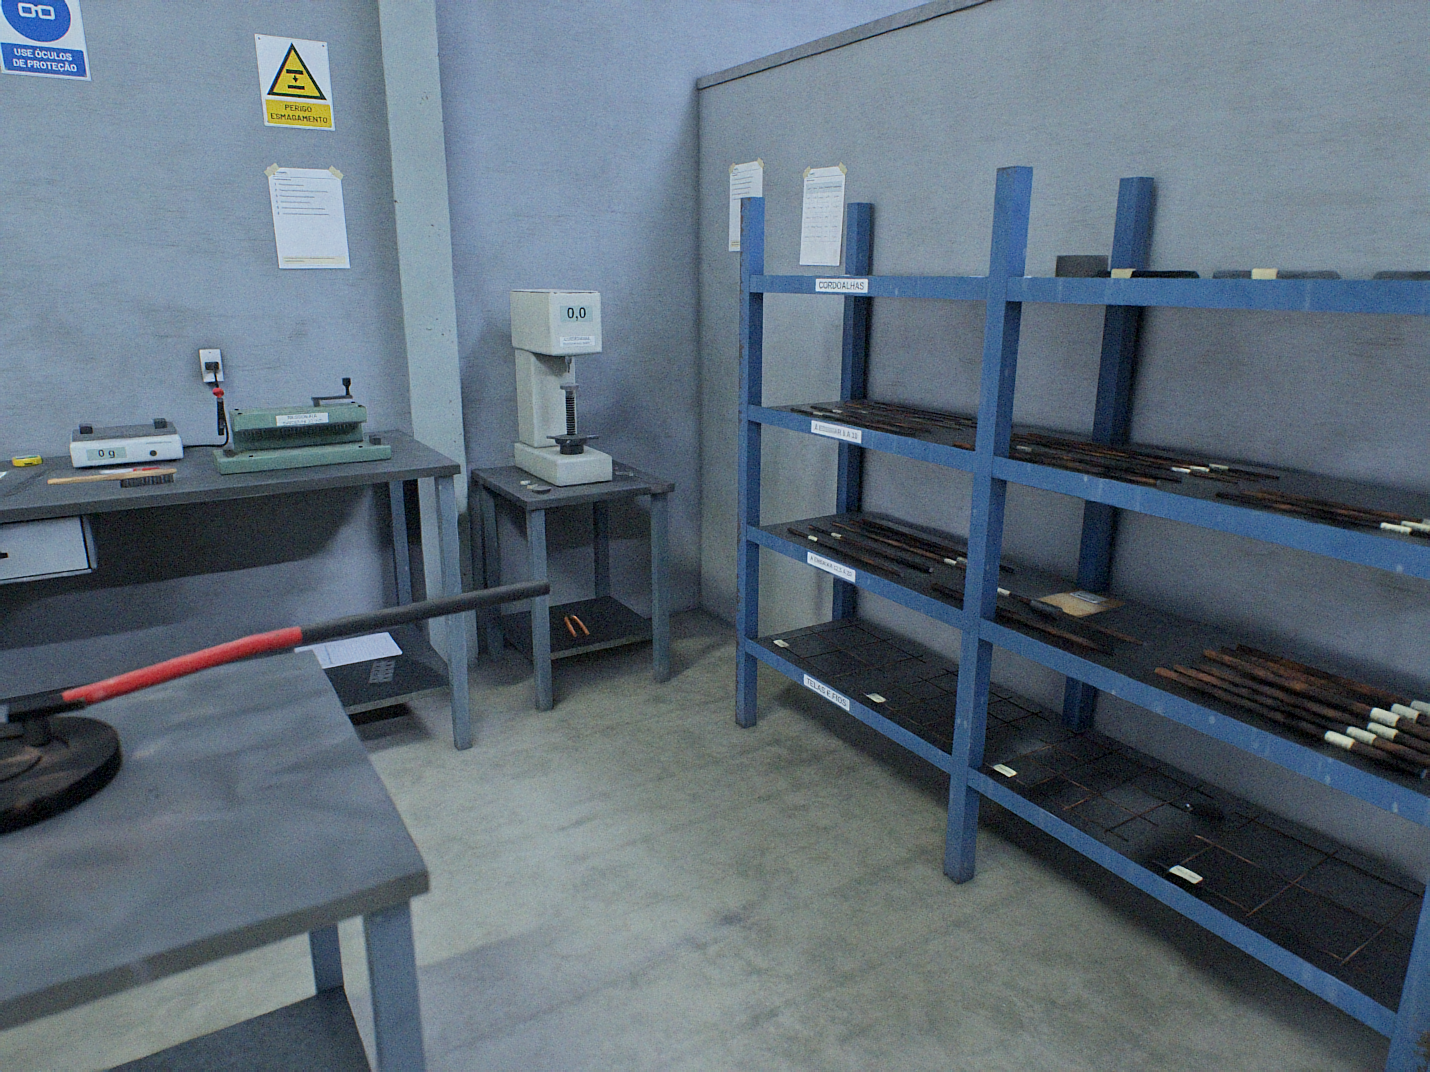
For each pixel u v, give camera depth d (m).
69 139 2.629
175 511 2.969
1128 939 2.068
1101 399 2.178
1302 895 1.741
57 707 1.175
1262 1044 1.787
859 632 3.008
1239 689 1.719
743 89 3.329
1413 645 1.765
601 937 2.068
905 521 2.910
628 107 3.442
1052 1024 1.833
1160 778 2.143
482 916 2.134
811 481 3.293
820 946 2.043
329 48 2.907
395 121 2.931
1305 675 1.767
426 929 2.091
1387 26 1.671
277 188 2.917
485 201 3.252
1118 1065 1.738
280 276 2.976
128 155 2.706
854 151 2.885
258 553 3.124
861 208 2.803
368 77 2.981
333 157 2.980
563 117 3.327
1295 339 1.871
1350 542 1.412
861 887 2.240
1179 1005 1.882
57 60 2.576
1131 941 2.062
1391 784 1.408
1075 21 2.190
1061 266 1.970
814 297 3.144
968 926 2.107
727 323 3.616
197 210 2.822
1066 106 2.240
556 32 3.250
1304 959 1.578
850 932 2.087
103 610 2.927
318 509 3.191
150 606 2.992
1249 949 1.637
